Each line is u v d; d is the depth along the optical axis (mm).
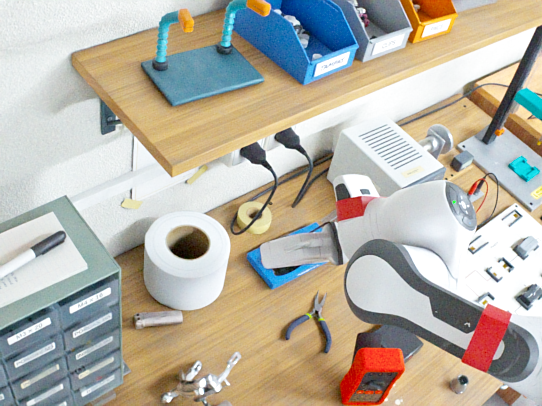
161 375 1125
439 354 1255
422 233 830
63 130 972
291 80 919
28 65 846
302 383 1164
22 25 797
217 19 994
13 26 788
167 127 810
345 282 788
